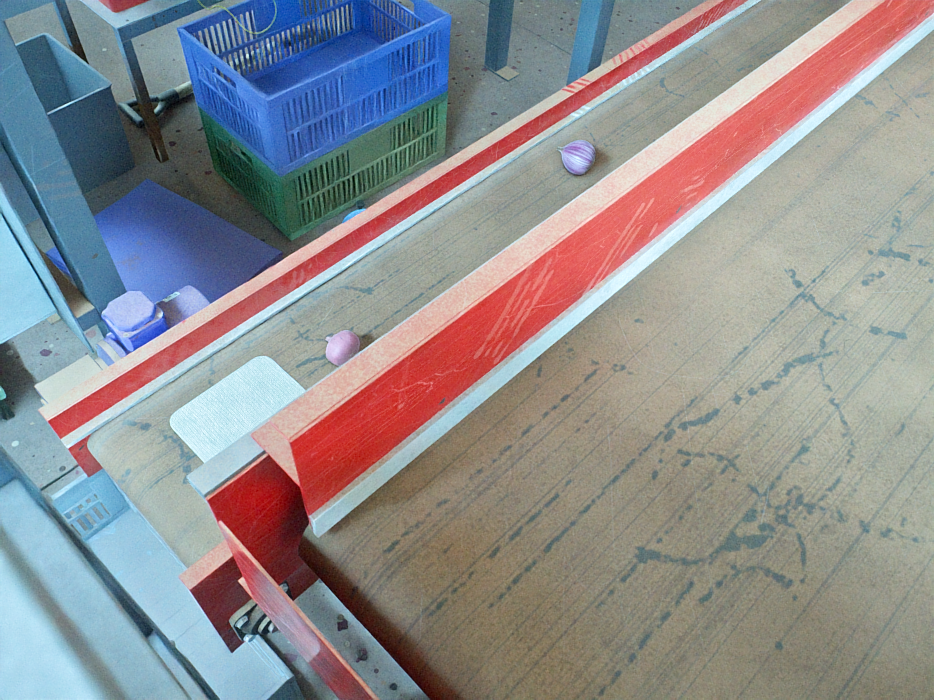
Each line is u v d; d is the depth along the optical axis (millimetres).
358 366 723
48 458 1838
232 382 1389
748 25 2158
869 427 949
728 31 2136
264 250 2185
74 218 1211
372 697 697
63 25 2366
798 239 1134
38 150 1100
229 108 2082
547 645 780
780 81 1031
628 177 895
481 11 3041
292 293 1505
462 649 777
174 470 1288
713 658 780
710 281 1077
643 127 1873
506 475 888
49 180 1141
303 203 2351
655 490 886
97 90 2171
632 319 1031
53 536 491
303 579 1274
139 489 1274
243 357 1426
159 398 1367
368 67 2044
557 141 1827
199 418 1343
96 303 1348
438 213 1668
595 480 890
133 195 2288
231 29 2890
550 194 1720
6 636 168
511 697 753
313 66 2354
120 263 2128
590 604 806
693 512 872
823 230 1148
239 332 1444
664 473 899
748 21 2170
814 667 779
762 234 1136
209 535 1226
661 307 1046
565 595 810
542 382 965
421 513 856
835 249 1126
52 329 2056
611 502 874
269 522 872
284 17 2241
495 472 889
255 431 780
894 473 914
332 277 1549
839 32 1095
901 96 1353
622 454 911
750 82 1015
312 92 2280
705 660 778
